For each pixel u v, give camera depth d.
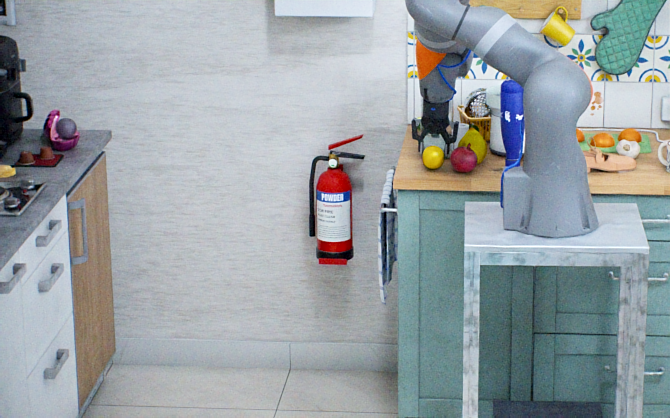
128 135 5.818
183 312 5.988
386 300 5.933
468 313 4.737
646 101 5.672
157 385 5.877
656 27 5.601
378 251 5.365
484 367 5.342
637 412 4.808
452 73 5.114
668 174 5.216
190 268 5.941
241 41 5.703
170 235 5.911
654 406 5.340
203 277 5.947
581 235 4.762
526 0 5.583
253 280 5.940
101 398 5.776
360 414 5.664
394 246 5.571
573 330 5.284
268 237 5.892
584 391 5.345
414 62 5.678
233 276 5.940
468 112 5.593
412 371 5.353
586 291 5.252
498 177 5.181
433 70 5.101
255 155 5.812
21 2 5.708
